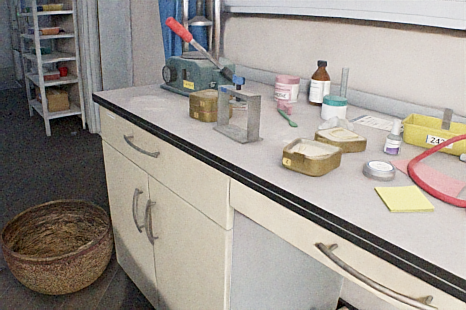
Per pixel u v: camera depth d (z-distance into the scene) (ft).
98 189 7.839
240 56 5.134
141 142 3.419
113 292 4.914
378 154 2.451
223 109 2.871
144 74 7.618
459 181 2.006
